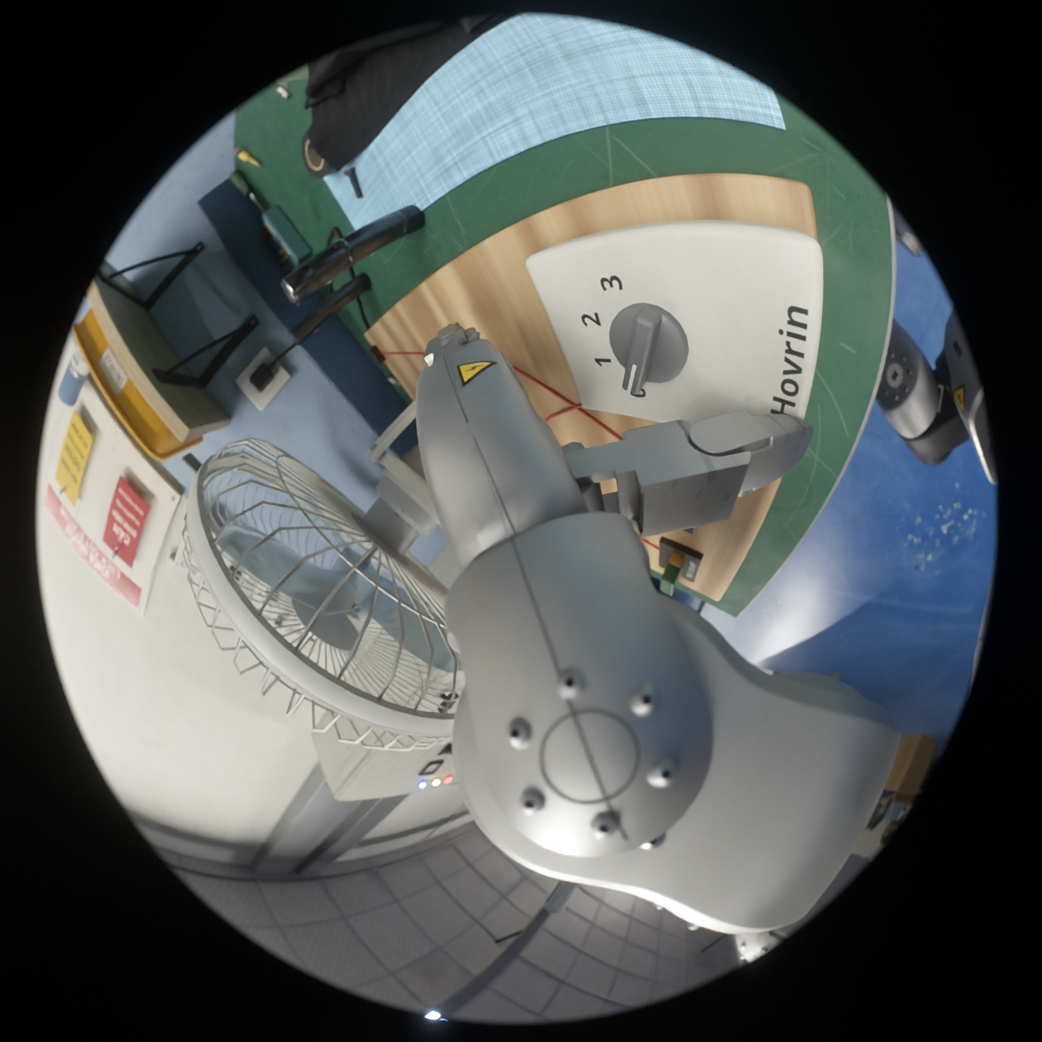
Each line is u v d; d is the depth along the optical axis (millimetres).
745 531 168
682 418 109
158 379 93
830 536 724
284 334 313
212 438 275
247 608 95
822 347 57
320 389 407
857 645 774
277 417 364
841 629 884
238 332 228
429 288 178
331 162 63
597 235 66
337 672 607
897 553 367
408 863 1208
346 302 227
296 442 408
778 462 62
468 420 66
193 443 211
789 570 1087
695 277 56
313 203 125
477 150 66
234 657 92
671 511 73
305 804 489
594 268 77
